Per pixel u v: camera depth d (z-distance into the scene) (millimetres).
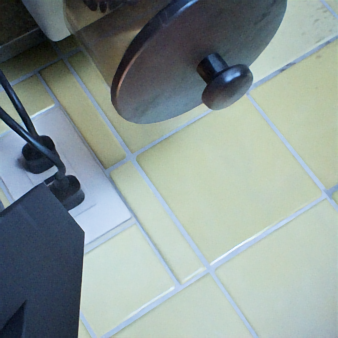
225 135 554
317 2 607
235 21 366
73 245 97
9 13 579
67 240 96
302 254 515
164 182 538
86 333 492
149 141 553
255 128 557
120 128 557
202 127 557
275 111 564
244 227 524
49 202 96
